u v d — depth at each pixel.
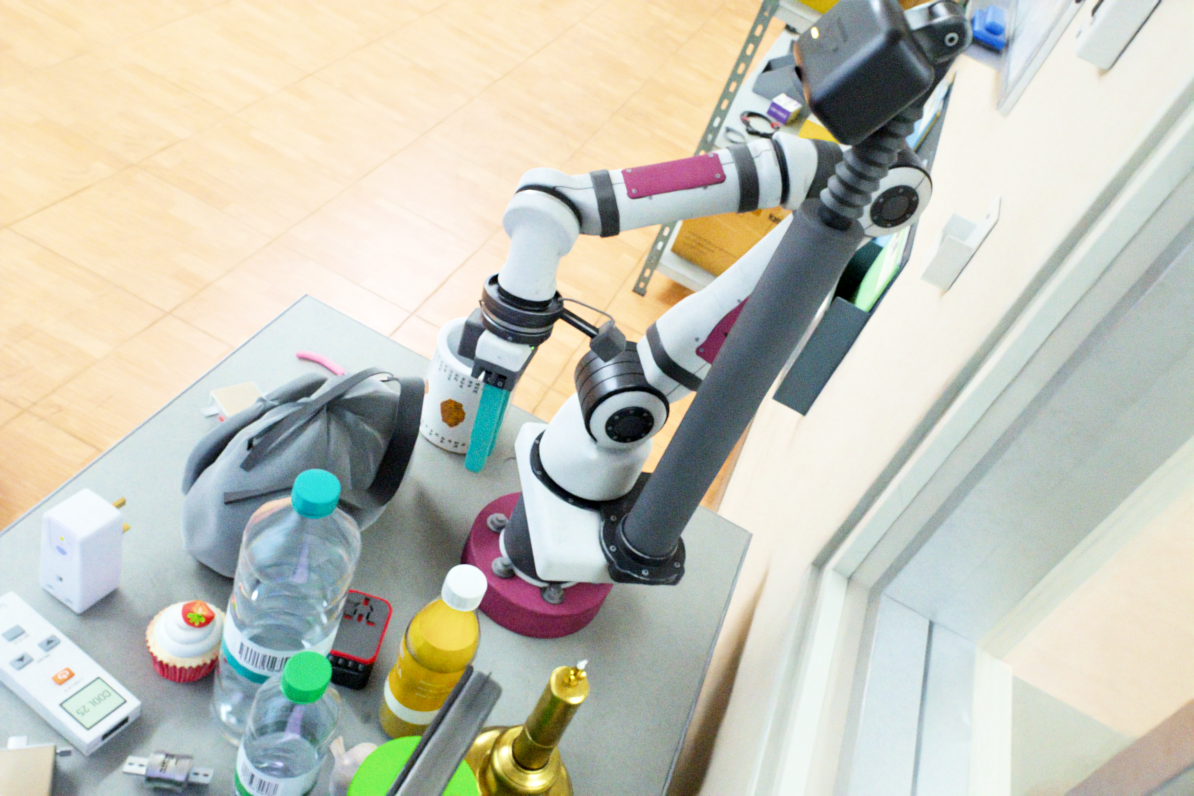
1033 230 0.953
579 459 0.980
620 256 3.152
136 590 0.991
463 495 1.216
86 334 2.198
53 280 2.276
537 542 0.979
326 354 1.307
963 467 0.837
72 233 2.400
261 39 3.324
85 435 2.015
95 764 0.871
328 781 0.923
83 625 0.951
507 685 1.053
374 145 3.115
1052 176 0.992
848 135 0.655
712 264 2.990
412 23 3.789
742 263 0.903
